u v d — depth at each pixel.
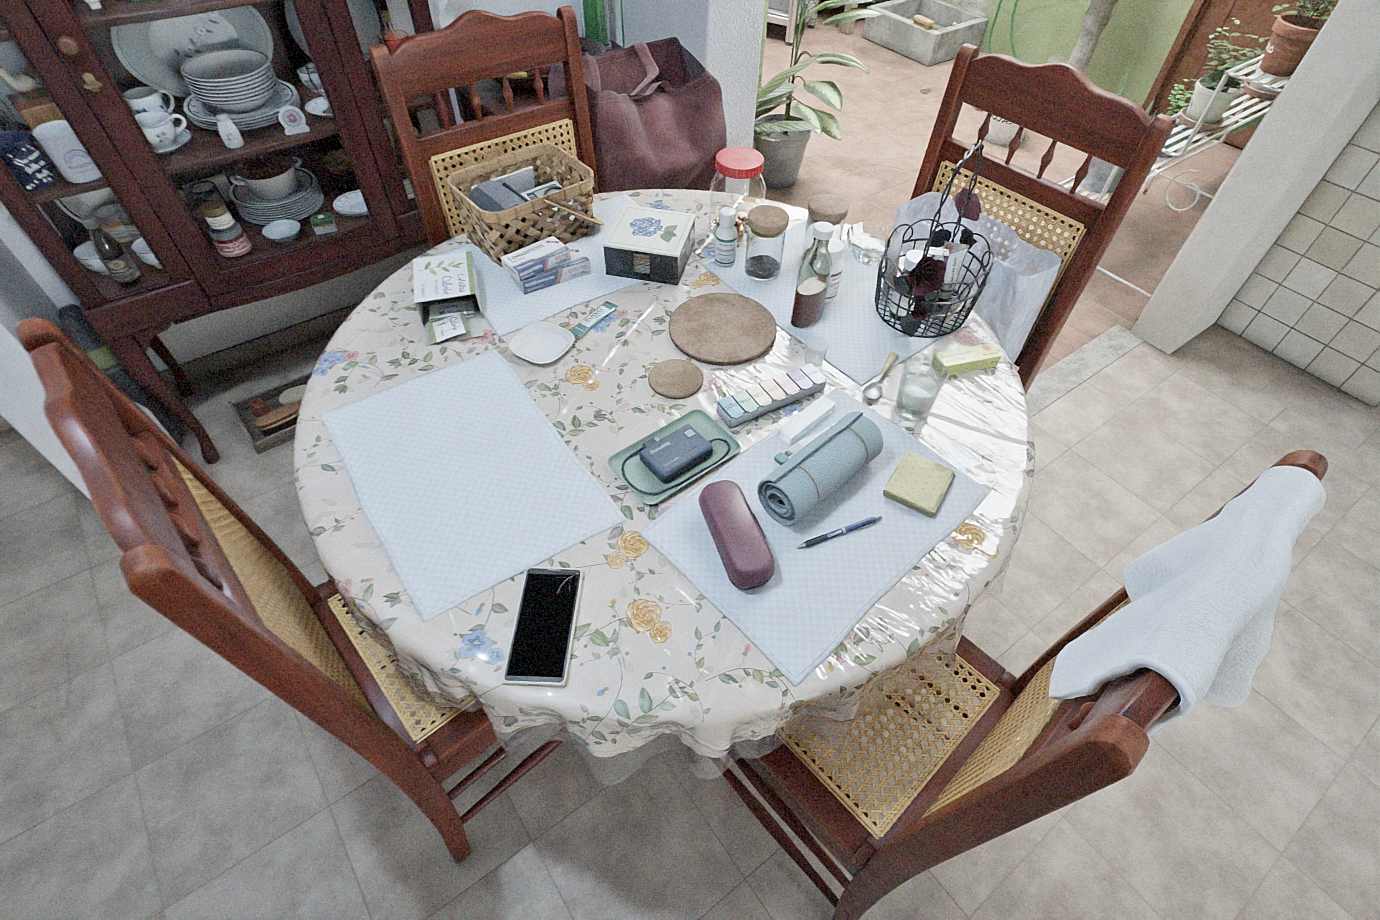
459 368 1.187
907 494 1.020
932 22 3.934
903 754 1.093
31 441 1.610
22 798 1.436
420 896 1.342
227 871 1.361
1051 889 1.378
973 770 0.856
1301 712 1.623
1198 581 0.561
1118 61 3.676
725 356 1.211
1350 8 1.722
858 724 1.121
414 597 0.903
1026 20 3.954
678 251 1.308
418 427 1.099
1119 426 2.208
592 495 1.020
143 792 1.449
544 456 1.066
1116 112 1.193
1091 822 1.459
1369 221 2.097
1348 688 1.665
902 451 1.092
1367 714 1.625
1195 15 3.334
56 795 1.441
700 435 1.071
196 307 1.721
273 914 1.318
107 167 1.460
